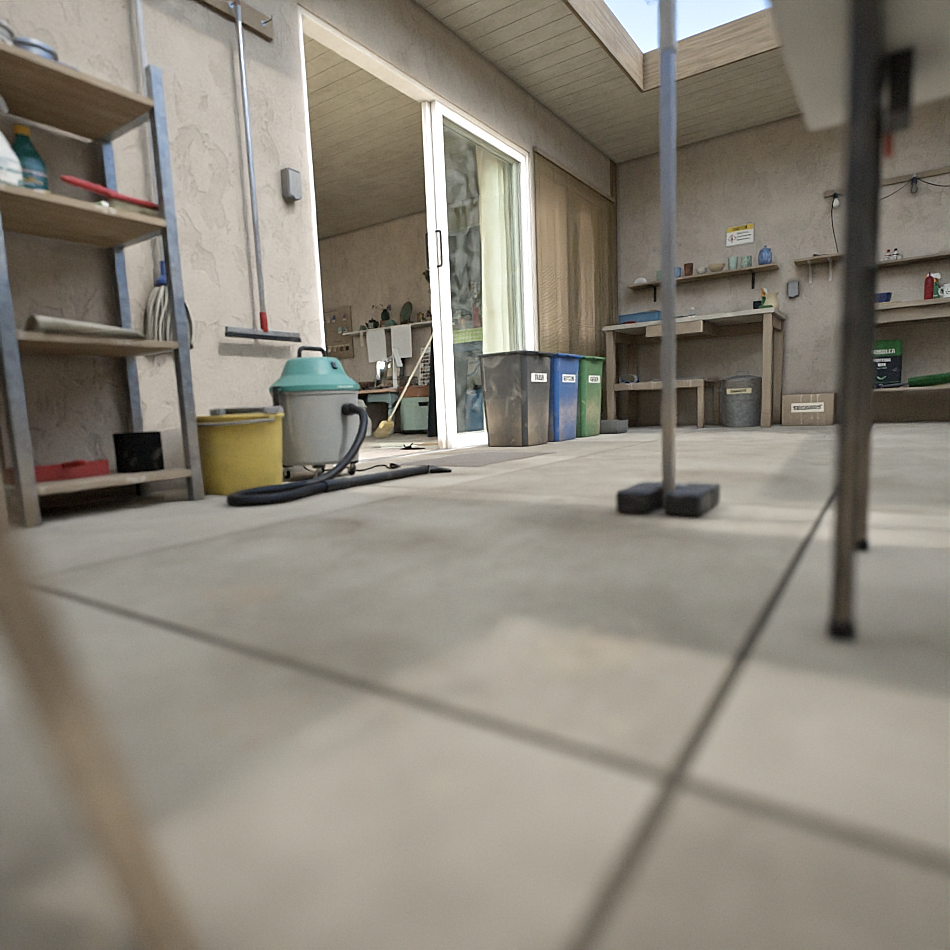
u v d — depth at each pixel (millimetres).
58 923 324
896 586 816
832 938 296
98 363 2067
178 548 1251
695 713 511
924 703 512
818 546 1043
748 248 5207
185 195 2297
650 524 1281
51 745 220
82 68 1995
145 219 1805
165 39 2214
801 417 4754
